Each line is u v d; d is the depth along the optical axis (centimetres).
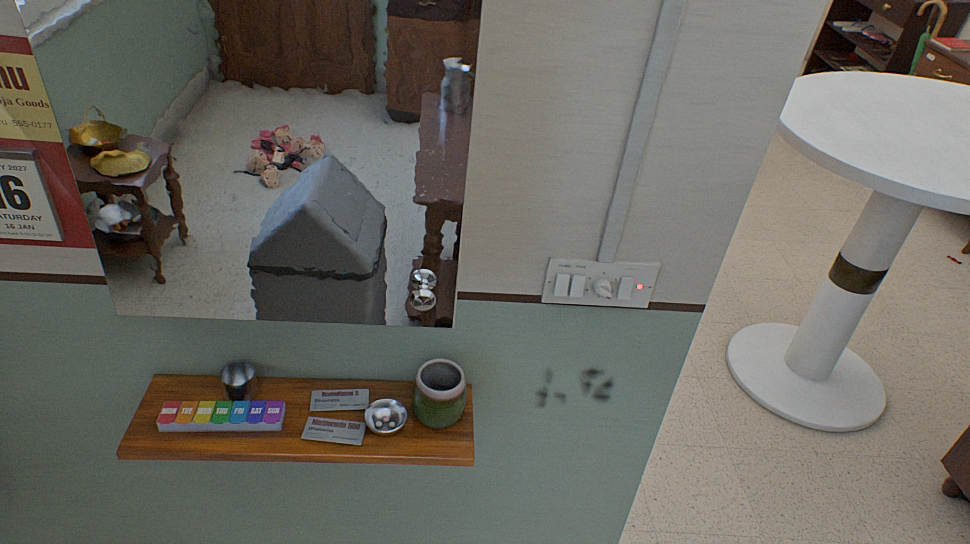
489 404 125.8
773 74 89.0
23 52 85.3
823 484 236.0
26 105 89.3
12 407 122.9
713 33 85.7
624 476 139.2
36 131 91.5
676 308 112.5
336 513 144.8
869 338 299.3
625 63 87.6
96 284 107.1
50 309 109.9
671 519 219.7
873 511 229.5
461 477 138.6
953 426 262.9
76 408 123.6
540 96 89.9
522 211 100.6
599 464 136.8
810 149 199.7
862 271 237.4
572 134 93.3
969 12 418.2
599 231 103.0
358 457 108.1
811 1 83.8
